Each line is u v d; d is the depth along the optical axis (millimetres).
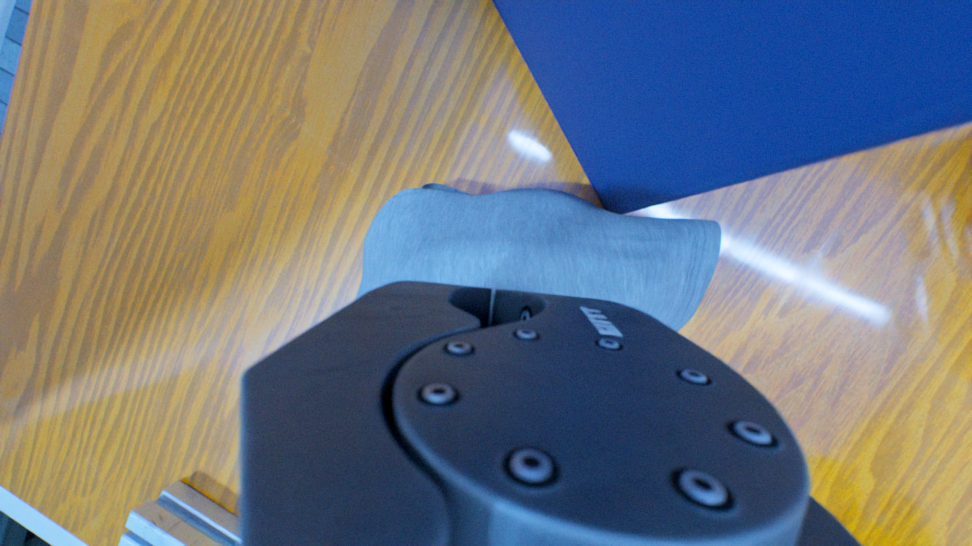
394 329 56
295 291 294
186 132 294
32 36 306
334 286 289
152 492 339
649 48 71
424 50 258
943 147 219
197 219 301
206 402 319
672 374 50
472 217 206
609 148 146
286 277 294
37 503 363
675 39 61
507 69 251
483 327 115
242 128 286
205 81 286
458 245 175
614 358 54
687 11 54
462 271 163
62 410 345
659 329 72
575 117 181
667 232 182
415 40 259
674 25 59
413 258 179
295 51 273
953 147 218
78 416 343
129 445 337
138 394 329
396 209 219
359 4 262
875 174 225
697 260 187
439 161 265
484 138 259
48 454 354
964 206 220
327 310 292
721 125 61
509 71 251
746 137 56
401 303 70
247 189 291
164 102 294
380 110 268
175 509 315
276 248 293
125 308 321
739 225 240
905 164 223
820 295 237
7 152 322
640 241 175
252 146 286
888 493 244
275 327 300
